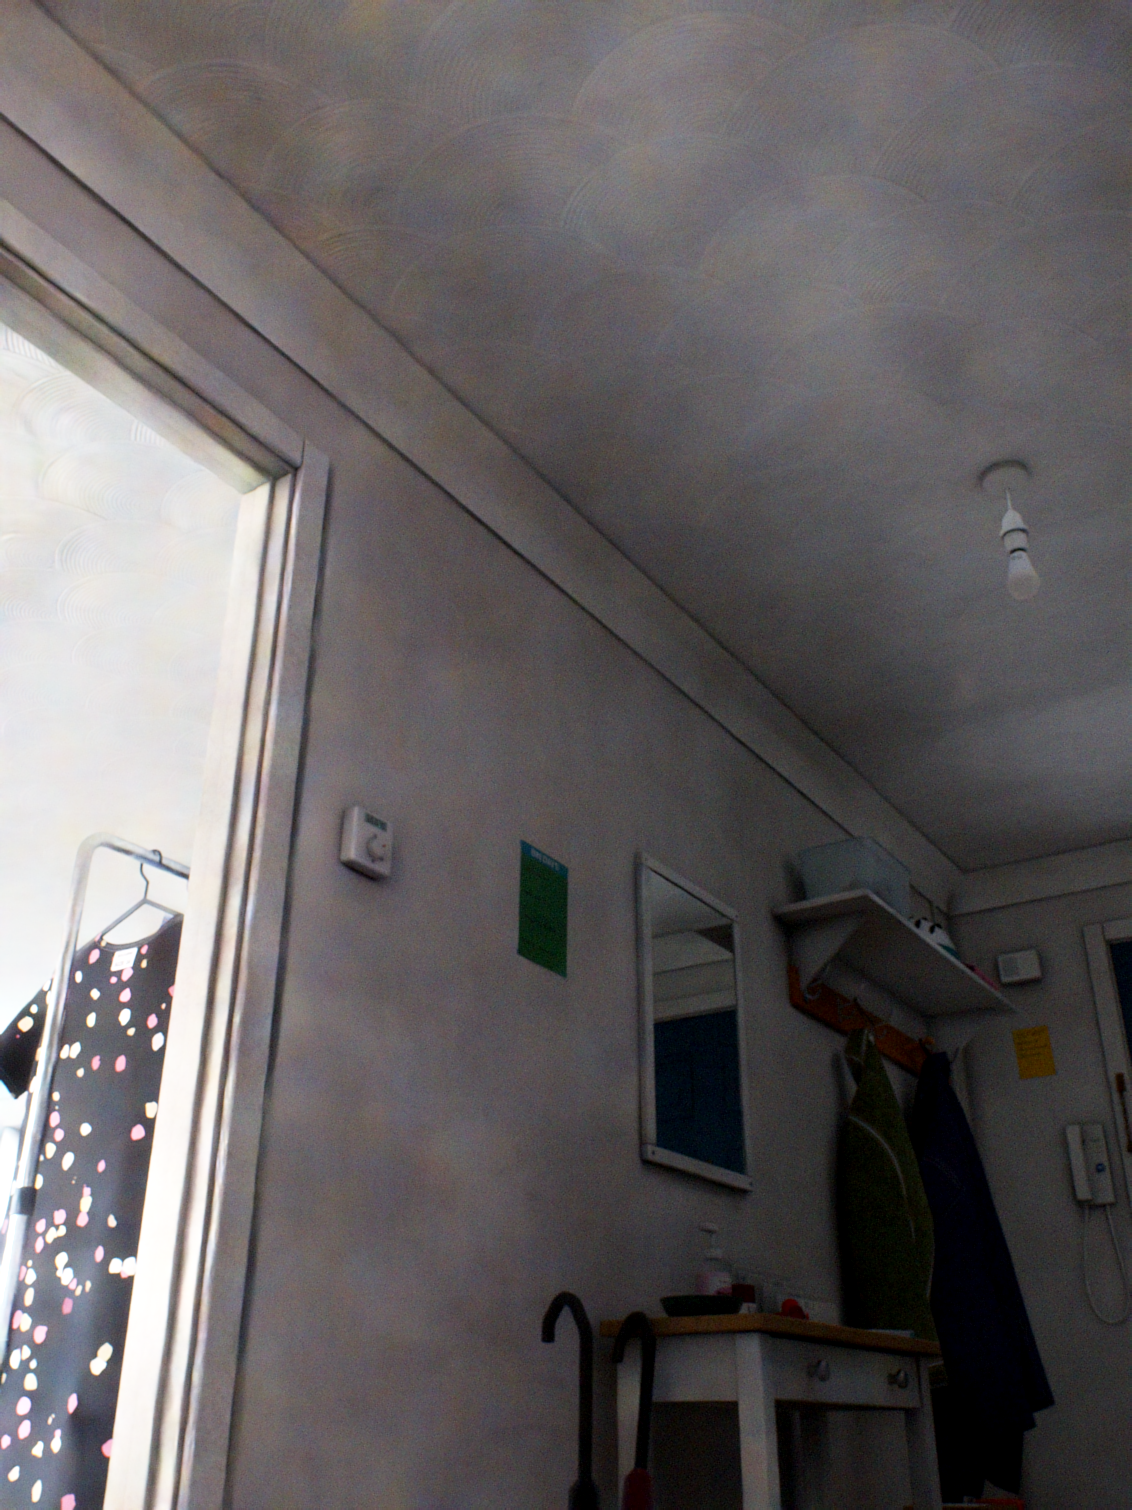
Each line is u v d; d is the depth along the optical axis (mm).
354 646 2138
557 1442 2078
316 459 2147
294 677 1974
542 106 1877
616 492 2634
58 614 3026
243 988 1744
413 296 2187
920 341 2273
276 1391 1648
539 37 1785
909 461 2549
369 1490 1735
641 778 2854
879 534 2753
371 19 1763
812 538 2765
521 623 2592
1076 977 4142
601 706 2782
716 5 1745
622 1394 2172
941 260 2118
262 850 1832
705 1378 2118
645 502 2662
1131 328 2245
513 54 1807
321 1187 1794
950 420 2447
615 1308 2297
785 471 2576
